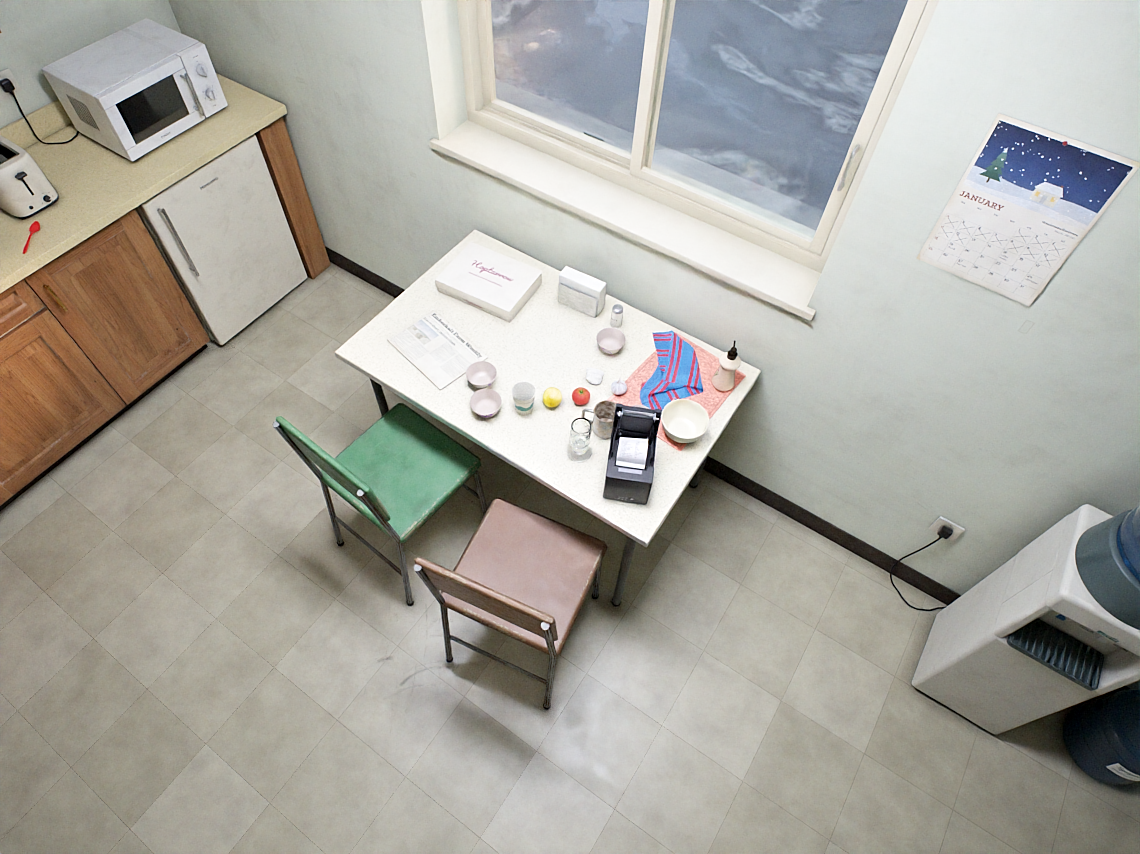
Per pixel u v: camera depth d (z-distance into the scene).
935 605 2.630
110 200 2.492
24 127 2.622
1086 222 1.469
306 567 2.667
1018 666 2.018
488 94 2.495
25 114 2.621
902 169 1.624
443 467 2.380
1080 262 1.533
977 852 2.165
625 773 2.281
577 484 2.056
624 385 2.220
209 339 3.166
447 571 1.781
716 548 2.748
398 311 2.436
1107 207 1.429
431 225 2.885
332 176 3.062
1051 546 1.928
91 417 2.835
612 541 2.756
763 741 2.345
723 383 2.224
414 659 2.478
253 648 2.486
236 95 2.891
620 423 2.009
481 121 2.537
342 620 2.553
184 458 2.931
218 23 2.770
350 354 2.321
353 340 2.356
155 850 2.123
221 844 2.138
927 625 2.585
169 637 2.501
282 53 2.667
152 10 2.827
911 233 1.718
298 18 2.475
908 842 2.179
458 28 2.297
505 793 2.240
